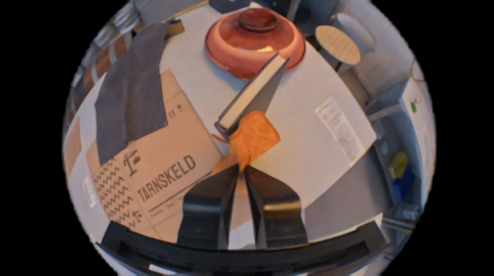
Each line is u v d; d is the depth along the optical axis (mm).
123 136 317
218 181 92
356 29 848
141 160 315
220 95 349
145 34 305
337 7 786
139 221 292
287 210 68
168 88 341
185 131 329
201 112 342
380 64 931
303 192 326
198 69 358
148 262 57
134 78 336
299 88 360
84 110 330
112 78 305
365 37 826
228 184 88
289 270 54
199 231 59
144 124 324
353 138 348
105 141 312
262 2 1212
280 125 345
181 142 325
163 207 303
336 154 341
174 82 344
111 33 992
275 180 94
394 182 973
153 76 335
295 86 360
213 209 66
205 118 341
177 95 340
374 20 614
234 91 352
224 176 102
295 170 332
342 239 53
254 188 89
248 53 272
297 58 301
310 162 336
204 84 352
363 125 356
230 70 290
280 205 68
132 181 306
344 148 343
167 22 317
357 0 575
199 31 378
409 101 449
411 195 977
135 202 299
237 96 140
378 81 1085
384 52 788
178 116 333
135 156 315
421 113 452
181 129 329
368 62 1062
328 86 365
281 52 277
